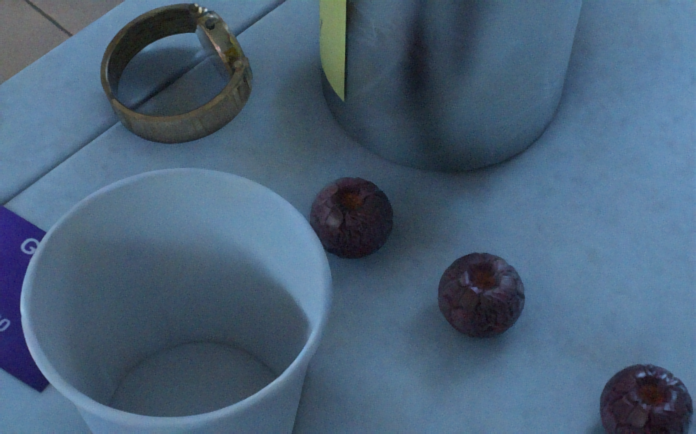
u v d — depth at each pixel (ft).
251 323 1.562
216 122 1.801
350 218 1.653
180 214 1.449
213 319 1.581
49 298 1.372
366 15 1.620
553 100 1.801
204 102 1.865
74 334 1.445
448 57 1.619
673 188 1.793
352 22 1.653
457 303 1.601
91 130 1.834
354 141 1.830
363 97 1.741
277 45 1.929
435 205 1.770
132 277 1.495
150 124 1.781
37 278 1.338
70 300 1.422
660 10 1.981
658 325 1.670
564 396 1.611
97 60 1.907
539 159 1.817
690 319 1.676
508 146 1.788
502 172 1.804
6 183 1.779
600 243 1.740
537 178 1.799
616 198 1.782
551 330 1.663
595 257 1.727
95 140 1.826
